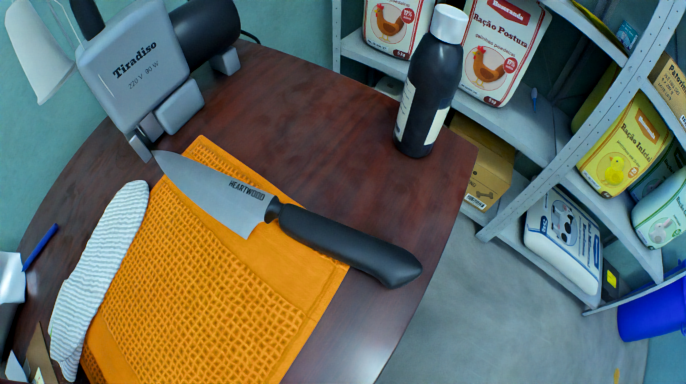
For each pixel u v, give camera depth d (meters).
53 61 0.104
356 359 0.154
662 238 0.307
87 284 0.154
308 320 0.165
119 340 0.140
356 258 0.166
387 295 0.177
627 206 0.489
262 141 0.249
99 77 0.137
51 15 0.130
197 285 0.173
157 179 0.226
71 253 0.175
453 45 0.146
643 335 0.465
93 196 0.214
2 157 0.123
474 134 0.881
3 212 0.139
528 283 0.908
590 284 0.679
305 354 0.155
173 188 0.217
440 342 0.820
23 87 0.133
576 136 0.444
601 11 0.348
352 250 0.167
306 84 0.295
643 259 0.383
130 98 0.180
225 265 0.183
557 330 0.773
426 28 0.643
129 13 0.140
